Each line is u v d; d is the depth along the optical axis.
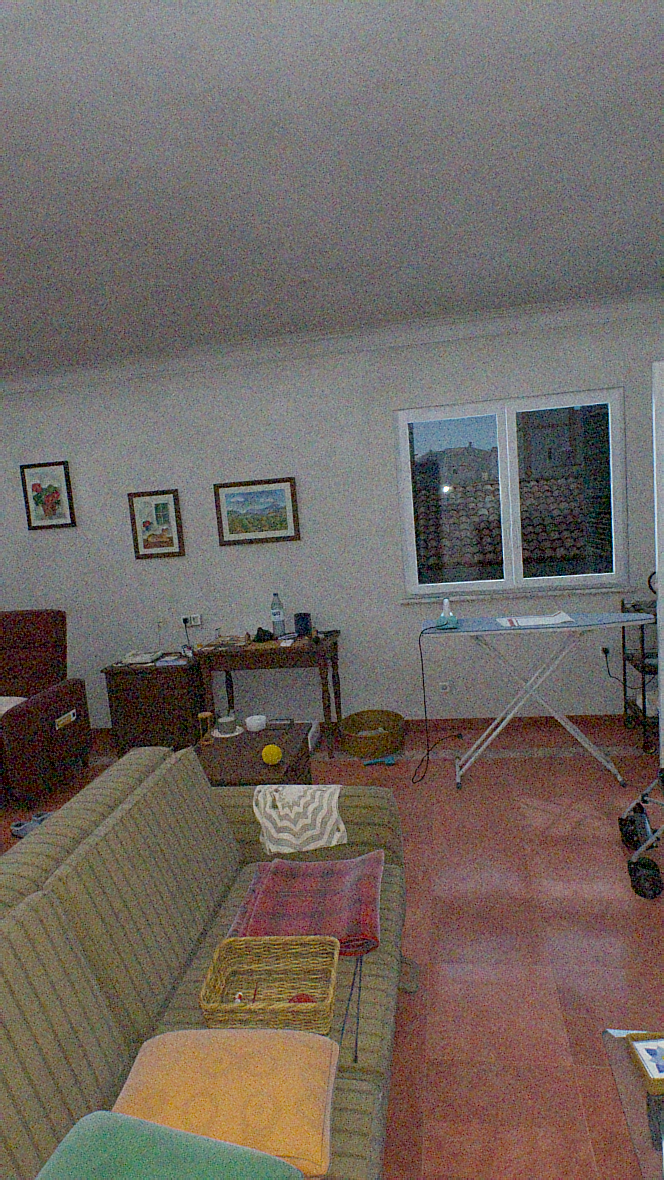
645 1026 1.998
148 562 4.807
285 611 4.695
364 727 4.638
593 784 3.608
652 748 3.929
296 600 4.671
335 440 4.476
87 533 4.851
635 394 4.144
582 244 3.072
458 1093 1.828
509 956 2.343
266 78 1.690
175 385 4.597
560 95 1.871
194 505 4.694
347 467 4.488
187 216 2.440
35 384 4.731
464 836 3.179
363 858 2.086
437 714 4.624
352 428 4.447
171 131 1.889
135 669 4.425
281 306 3.644
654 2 1.533
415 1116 1.771
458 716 4.602
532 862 2.913
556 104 1.914
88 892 1.532
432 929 2.522
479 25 1.561
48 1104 1.221
